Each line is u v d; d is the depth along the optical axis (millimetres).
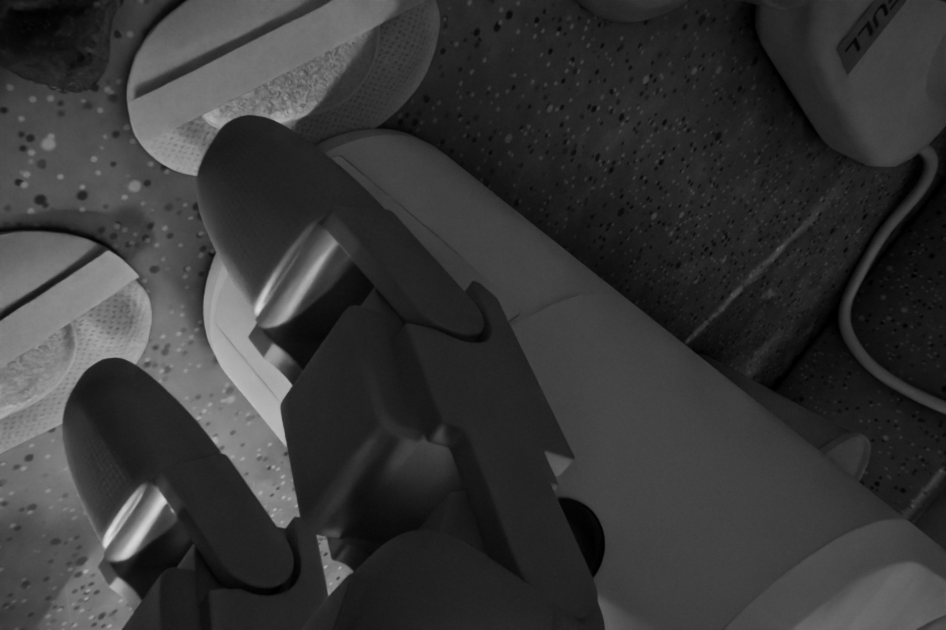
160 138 209
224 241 145
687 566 148
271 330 142
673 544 151
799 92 336
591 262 336
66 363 225
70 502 251
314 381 124
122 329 228
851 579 147
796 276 445
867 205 449
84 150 201
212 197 148
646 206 338
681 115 322
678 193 346
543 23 261
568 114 287
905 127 357
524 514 103
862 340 482
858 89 320
